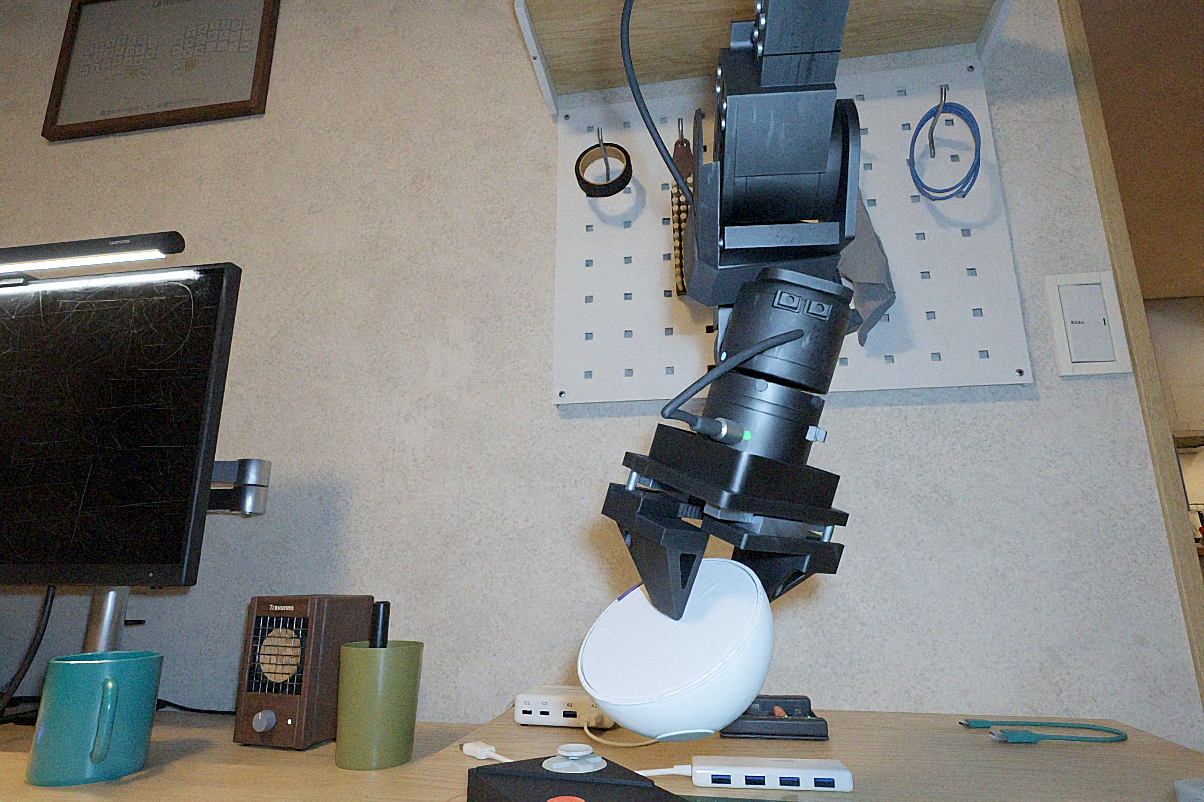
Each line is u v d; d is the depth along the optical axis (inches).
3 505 25.78
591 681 12.28
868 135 32.78
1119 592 26.80
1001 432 29.07
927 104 32.63
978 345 29.39
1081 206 30.86
